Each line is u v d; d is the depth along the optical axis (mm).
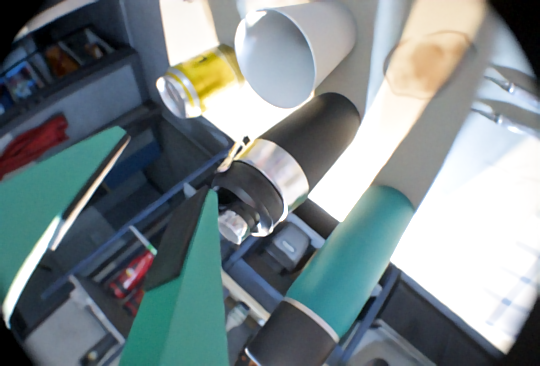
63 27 3149
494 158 207
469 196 247
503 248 251
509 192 213
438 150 241
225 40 338
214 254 72
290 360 203
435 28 178
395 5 186
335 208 421
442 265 335
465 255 296
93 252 1414
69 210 51
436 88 206
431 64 197
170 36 414
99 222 4866
